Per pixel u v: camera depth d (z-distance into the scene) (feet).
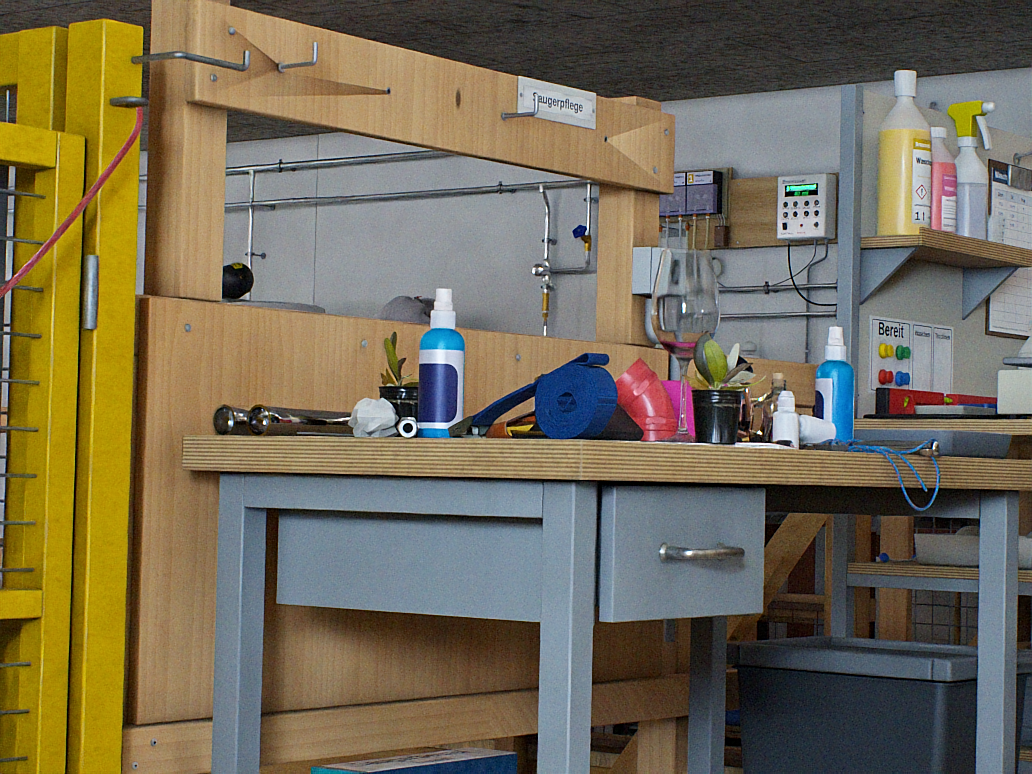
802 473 8.748
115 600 8.433
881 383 12.973
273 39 9.326
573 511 7.778
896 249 12.682
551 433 8.032
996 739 10.296
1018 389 12.092
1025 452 14.851
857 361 12.703
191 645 8.968
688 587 8.315
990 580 10.349
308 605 8.730
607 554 7.971
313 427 8.828
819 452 8.849
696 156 31.651
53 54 8.573
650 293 11.386
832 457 8.925
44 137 8.234
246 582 8.706
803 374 12.694
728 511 8.525
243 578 8.693
